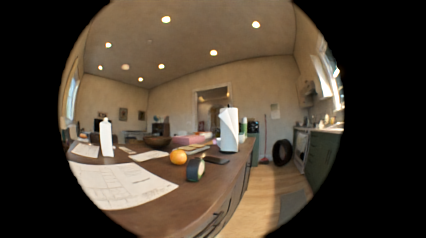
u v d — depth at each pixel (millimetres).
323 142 448
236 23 1546
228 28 1743
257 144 2126
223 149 653
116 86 3775
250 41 2066
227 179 284
